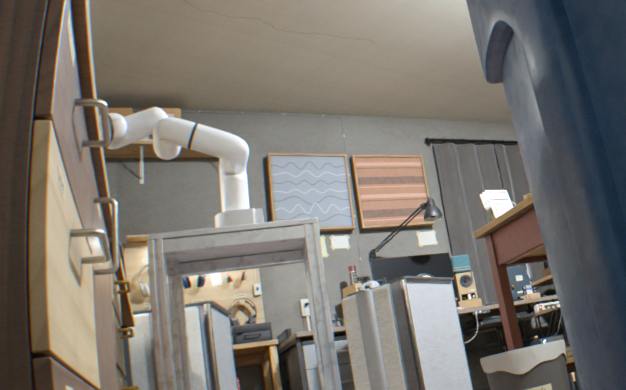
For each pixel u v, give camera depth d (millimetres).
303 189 4128
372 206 4396
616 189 354
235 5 3030
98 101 662
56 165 507
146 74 3355
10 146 443
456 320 3357
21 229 430
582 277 397
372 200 4411
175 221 3600
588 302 394
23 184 442
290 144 4249
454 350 3247
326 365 1503
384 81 4247
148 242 1415
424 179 4730
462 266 4450
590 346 402
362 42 3706
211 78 3614
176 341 1589
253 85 3834
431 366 3025
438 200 4813
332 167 4318
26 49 473
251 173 4007
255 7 3097
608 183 353
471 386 3272
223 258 1726
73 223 630
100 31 2851
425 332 3075
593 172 352
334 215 4199
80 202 710
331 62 3831
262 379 3589
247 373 3548
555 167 381
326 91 4170
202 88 3690
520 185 5290
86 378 637
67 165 587
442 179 4868
